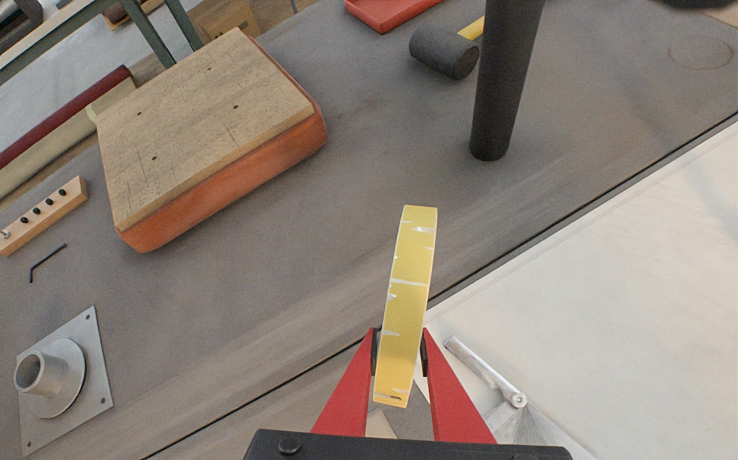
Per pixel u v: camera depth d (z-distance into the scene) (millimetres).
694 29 454
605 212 399
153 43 1574
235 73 599
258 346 474
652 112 428
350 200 519
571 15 530
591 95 465
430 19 624
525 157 460
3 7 1253
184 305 538
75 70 3035
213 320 511
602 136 437
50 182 802
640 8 495
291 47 715
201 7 1888
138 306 565
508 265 413
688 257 353
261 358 466
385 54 622
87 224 691
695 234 359
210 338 501
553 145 454
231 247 553
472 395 372
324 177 551
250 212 569
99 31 3234
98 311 589
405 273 170
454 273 431
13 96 3290
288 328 471
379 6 680
